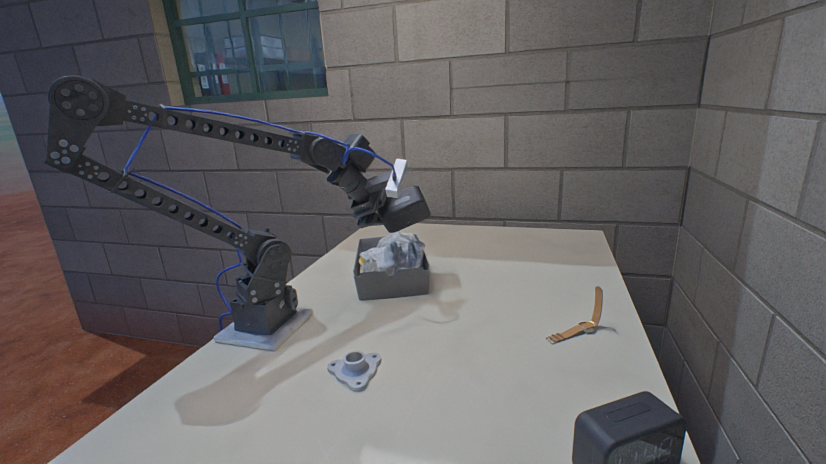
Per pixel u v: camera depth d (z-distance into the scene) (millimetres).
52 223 2304
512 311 875
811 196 750
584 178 1440
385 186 890
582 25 1300
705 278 1192
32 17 1903
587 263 1093
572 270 1056
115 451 570
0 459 1596
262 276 797
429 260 1173
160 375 2051
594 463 455
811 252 746
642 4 1241
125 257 2225
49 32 1898
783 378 814
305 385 681
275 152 1759
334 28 1523
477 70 1429
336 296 988
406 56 1481
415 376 688
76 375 2089
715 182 1155
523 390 642
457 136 1519
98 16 1800
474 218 1602
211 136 710
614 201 1435
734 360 1015
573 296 923
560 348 740
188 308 2209
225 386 690
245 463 539
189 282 2150
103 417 1787
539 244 1247
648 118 1328
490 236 1342
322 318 891
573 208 1482
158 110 653
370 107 1578
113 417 634
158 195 677
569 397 622
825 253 711
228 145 1814
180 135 1870
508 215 1558
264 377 707
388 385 670
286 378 702
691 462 504
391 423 591
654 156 1357
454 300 936
